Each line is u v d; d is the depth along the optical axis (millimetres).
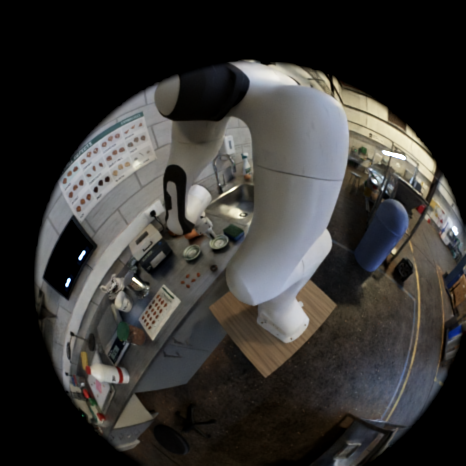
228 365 1173
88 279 425
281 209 136
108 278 612
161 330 483
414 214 2688
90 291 455
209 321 805
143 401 860
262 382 1068
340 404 804
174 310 526
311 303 573
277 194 123
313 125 51
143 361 408
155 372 516
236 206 1145
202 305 664
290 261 192
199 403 953
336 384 943
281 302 366
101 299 585
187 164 184
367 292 1389
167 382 660
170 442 337
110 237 528
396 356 878
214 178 1000
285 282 229
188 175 206
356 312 1293
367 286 1428
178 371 735
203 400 975
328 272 1584
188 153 164
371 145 2861
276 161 92
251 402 964
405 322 1055
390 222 868
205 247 684
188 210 342
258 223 178
